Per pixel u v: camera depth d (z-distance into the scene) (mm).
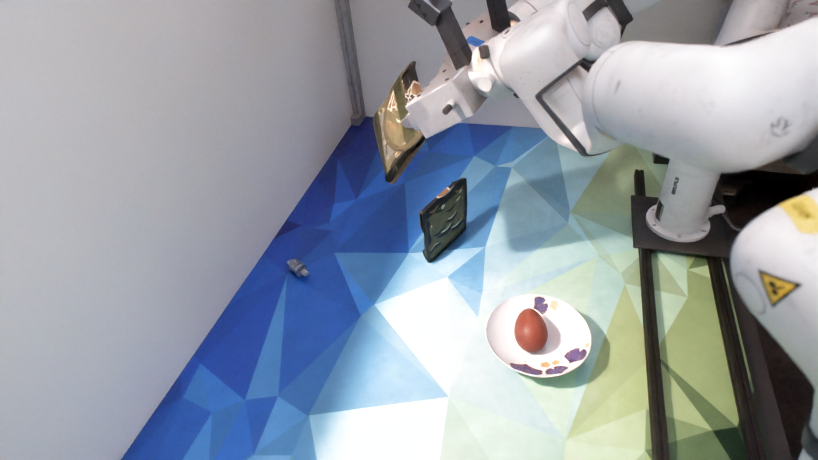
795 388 1696
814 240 301
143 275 881
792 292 299
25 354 698
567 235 1208
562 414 882
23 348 694
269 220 1252
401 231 1263
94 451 827
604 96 445
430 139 1567
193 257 999
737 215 2323
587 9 836
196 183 983
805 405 1652
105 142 779
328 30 1439
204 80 973
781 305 306
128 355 870
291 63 1268
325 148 1505
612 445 837
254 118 1143
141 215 862
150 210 880
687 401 883
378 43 1531
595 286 1087
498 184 1375
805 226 308
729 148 351
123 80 797
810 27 364
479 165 1446
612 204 1279
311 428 898
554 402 899
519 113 1555
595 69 460
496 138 1543
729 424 849
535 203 1304
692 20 1284
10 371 681
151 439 906
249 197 1158
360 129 1643
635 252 1151
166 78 881
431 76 1554
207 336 1066
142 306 887
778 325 316
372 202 1358
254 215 1186
